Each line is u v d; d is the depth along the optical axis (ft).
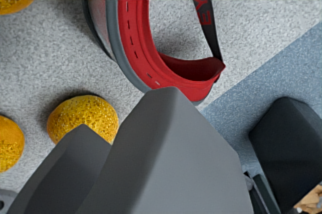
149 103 0.495
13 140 1.157
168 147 0.407
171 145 0.413
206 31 1.071
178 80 0.953
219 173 0.491
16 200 0.512
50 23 1.002
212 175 0.470
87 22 0.980
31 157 1.336
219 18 1.107
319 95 5.995
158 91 0.512
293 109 5.534
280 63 5.327
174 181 0.397
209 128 0.539
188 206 0.406
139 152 0.401
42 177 0.515
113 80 1.179
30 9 0.963
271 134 5.694
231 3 1.081
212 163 0.485
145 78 0.900
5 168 1.194
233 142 6.348
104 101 1.186
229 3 1.079
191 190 0.418
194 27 1.109
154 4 1.030
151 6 1.032
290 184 5.101
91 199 0.391
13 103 1.156
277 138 5.553
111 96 1.222
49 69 1.100
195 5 1.045
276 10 1.131
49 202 0.508
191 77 1.138
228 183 0.503
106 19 0.787
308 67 5.505
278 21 1.161
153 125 0.434
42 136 1.278
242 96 5.623
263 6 1.112
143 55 0.859
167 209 0.378
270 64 5.298
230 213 0.475
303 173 4.942
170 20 1.075
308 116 5.505
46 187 0.511
